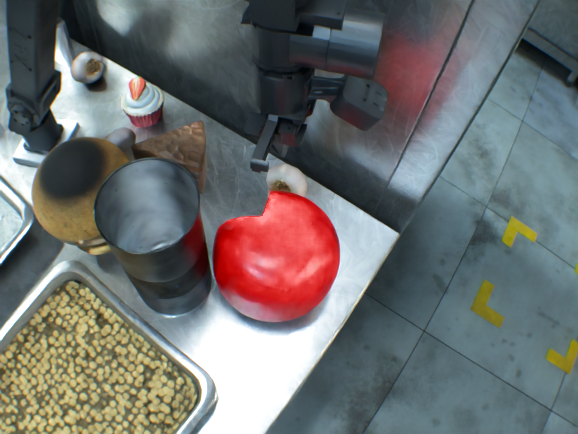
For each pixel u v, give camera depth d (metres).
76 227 0.487
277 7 0.326
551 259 1.677
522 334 1.519
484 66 0.410
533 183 1.845
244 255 0.482
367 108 0.421
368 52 0.356
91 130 0.682
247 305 0.508
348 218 0.653
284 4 0.322
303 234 0.501
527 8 0.333
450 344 1.483
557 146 1.974
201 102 0.769
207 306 0.575
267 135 0.442
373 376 1.412
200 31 0.623
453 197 1.759
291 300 0.491
